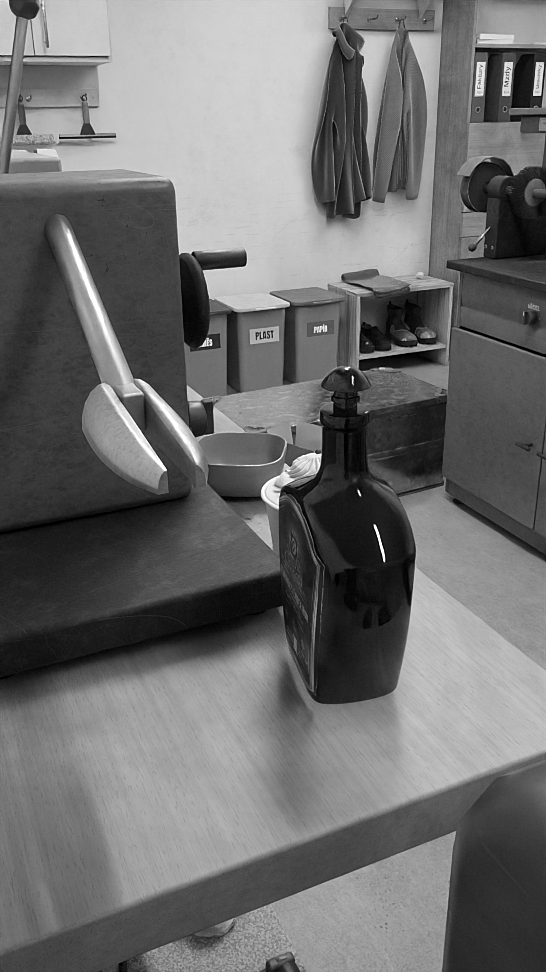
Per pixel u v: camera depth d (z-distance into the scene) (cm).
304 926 143.7
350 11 400.5
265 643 65.8
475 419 272.7
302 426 243.4
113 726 57.1
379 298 464.4
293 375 429.8
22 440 70.9
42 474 72.7
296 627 59.9
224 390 411.2
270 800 50.7
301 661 59.8
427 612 69.5
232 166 405.7
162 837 48.3
